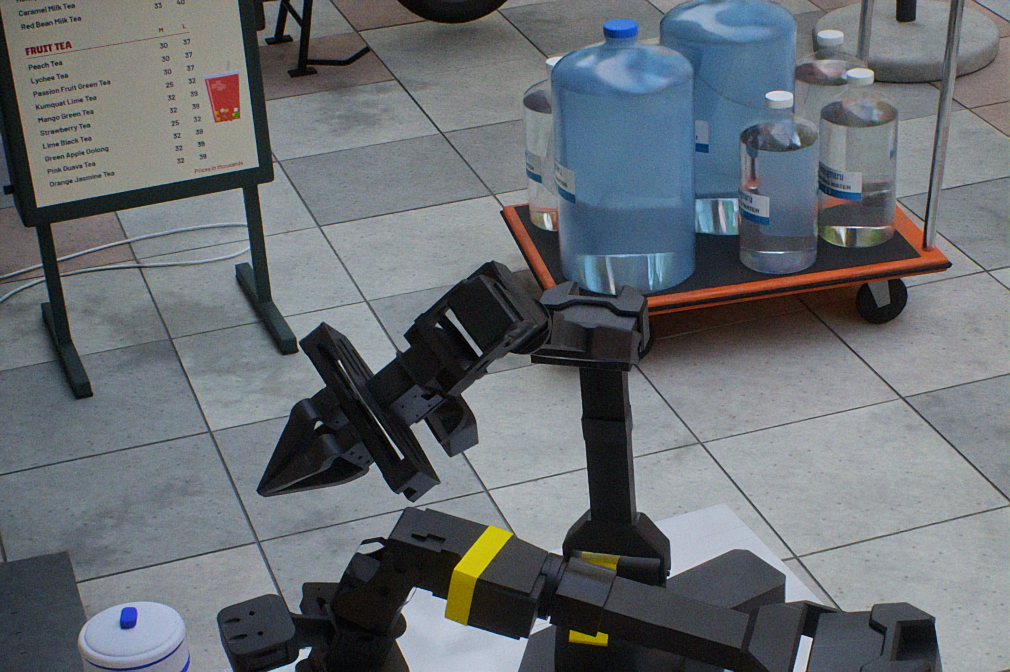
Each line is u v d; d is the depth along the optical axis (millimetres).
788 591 2233
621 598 1432
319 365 1560
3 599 3383
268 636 1428
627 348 1788
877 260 4002
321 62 5394
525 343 1629
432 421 1630
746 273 3972
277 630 1432
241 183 4032
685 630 1416
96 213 3947
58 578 3435
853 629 1435
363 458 1550
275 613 1443
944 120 3903
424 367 1536
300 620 1451
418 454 1541
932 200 3981
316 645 1455
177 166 3965
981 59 5268
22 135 3824
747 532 2334
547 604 1424
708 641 1414
